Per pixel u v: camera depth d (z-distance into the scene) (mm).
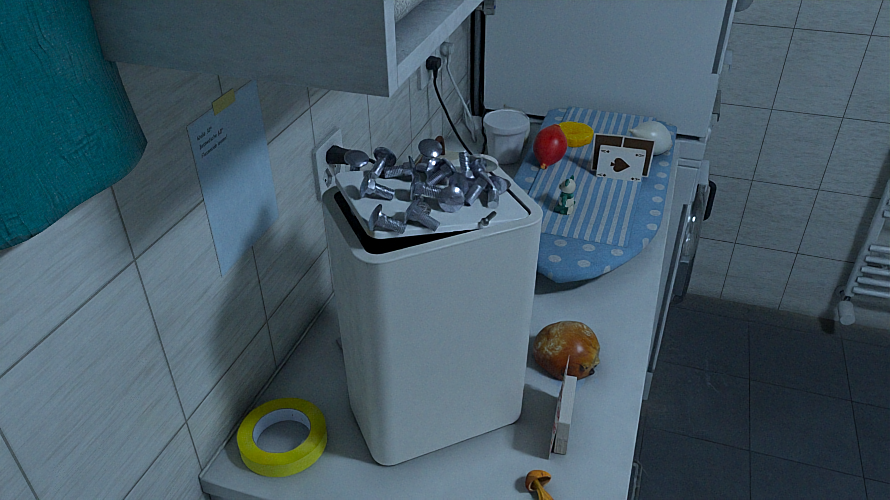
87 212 685
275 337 1094
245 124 912
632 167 1438
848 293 2391
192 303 873
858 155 2220
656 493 1987
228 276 939
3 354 622
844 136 2202
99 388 744
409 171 853
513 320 894
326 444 1001
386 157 859
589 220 1339
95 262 706
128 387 788
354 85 557
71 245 673
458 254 792
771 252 2493
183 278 847
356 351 892
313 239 1158
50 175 591
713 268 2600
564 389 995
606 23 1644
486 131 1631
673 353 2433
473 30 1813
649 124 1499
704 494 1983
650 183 1449
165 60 602
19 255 619
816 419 2195
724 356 2419
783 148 2281
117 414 778
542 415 1040
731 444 2121
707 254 2576
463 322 859
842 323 2380
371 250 939
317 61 556
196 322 889
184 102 792
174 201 806
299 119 1044
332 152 1126
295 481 952
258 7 546
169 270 819
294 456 955
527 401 1062
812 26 2062
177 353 863
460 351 887
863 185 2266
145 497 853
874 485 2002
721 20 1563
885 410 2222
